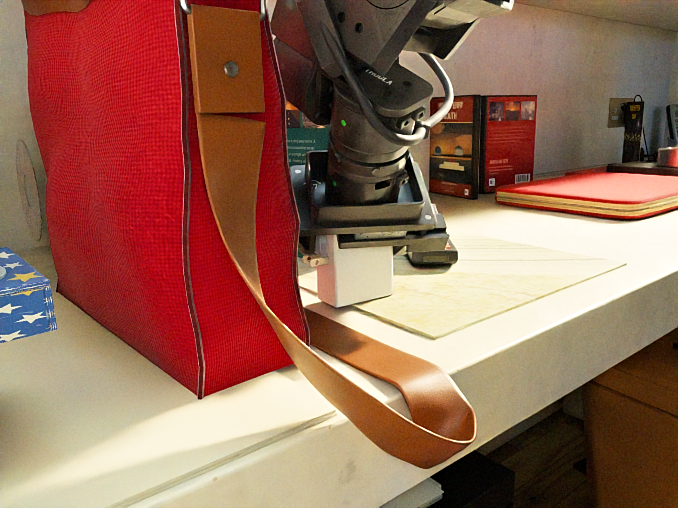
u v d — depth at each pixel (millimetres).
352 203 406
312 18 327
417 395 327
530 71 1360
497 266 581
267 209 331
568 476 1412
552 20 1381
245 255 298
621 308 495
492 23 1242
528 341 406
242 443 274
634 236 713
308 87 370
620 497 981
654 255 619
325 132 567
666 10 1412
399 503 441
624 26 1606
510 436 1566
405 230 423
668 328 575
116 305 357
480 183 1112
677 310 582
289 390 327
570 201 866
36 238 662
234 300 333
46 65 388
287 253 356
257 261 341
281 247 351
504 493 491
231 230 289
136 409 309
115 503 234
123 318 356
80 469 257
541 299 484
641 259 604
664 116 1871
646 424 905
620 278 538
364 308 466
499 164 1114
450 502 460
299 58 375
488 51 1250
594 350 476
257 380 340
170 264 313
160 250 310
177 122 292
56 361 374
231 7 301
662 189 895
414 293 501
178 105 289
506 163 1122
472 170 1030
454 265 589
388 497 336
